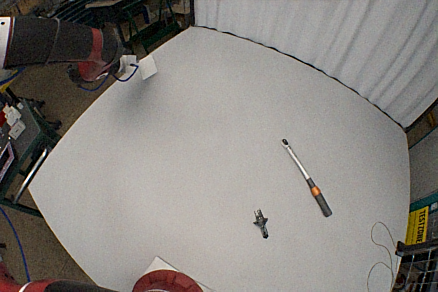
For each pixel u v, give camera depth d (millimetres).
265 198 514
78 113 1716
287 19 704
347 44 608
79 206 483
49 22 169
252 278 404
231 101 687
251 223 480
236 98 695
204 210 497
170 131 620
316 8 577
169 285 351
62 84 2001
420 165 611
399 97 586
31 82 2153
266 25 799
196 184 533
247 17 811
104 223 465
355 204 491
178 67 787
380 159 572
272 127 633
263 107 676
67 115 1709
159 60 819
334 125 647
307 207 497
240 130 624
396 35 395
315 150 590
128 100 692
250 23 842
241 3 751
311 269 404
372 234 431
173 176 544
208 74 762
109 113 661
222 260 431
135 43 2368
